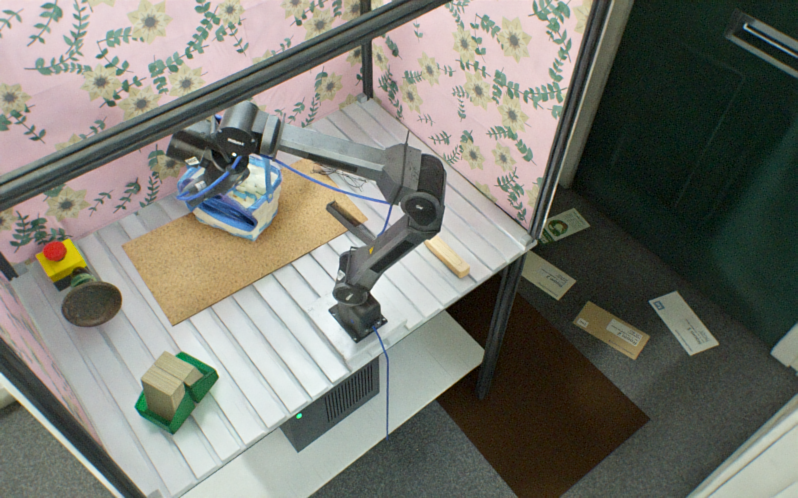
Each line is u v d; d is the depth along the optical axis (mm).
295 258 1407
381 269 1138
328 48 692
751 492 1106
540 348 2186
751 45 1752
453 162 1565
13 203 579
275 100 1535
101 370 1256
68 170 597
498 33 1224
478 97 1364
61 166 585
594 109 2303
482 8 1225
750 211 1997
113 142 603
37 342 1180
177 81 1338
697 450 1997
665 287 2340
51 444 1997
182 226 1457
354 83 1667
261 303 1345
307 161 1578
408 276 1386
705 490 1217
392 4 731
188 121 639
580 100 1141
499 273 2370
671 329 2237
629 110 2178
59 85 1192
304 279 1388
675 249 2319
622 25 2045
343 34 699
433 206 968
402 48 1497
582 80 1099
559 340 2204
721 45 1819
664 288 2337
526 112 1270
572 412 2056
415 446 1993
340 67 1600
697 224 2186
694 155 2062
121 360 1282
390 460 1968
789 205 1885
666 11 1903
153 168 1439
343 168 956
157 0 1206
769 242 1997
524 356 2168
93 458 904
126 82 1270
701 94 1937
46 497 1907
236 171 984
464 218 1481
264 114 939
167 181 1487
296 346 1287
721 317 2269
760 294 2122
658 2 1910
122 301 1346
